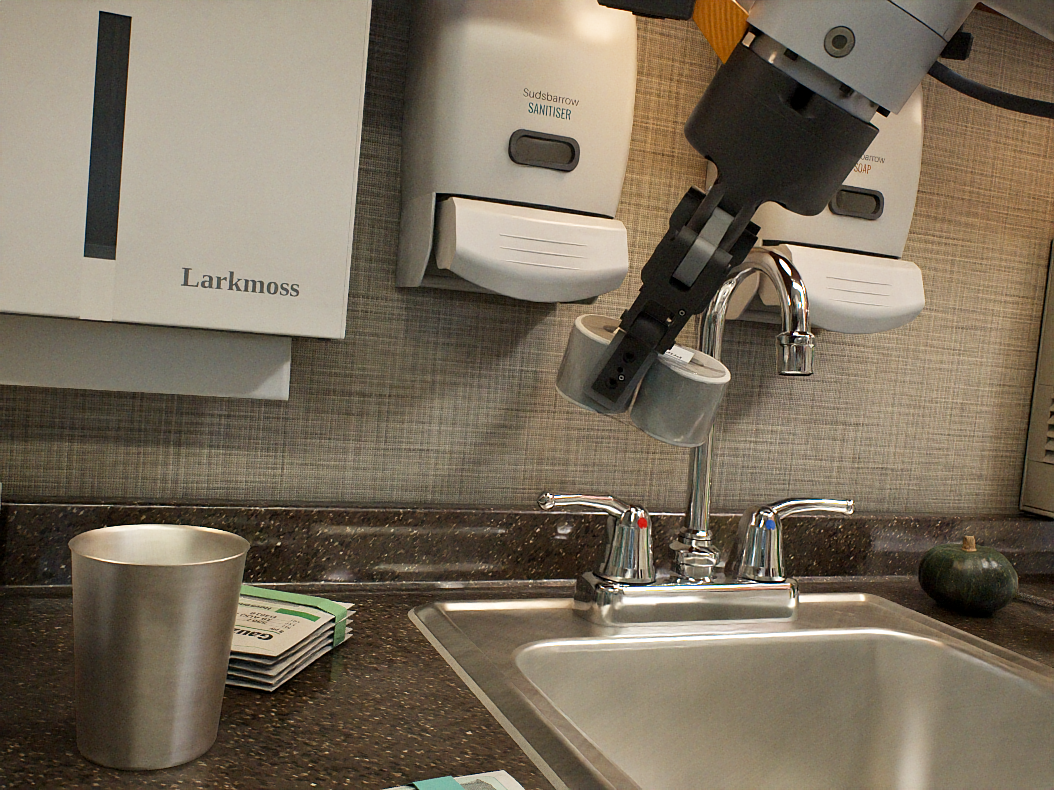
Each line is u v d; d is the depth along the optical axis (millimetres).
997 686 657
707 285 420
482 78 624
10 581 624
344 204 586
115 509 643
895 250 762
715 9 432
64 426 646
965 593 781
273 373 640
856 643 710
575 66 644
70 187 531
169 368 616
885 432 898
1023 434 962
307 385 702
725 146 429
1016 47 913
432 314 731
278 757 434
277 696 500
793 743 688
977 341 929
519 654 595
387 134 706
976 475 944
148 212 547
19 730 436
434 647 596
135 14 535
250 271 570
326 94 576
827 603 777
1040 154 936
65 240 533
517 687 536
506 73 628
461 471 751
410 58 694
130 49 536
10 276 525
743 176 428
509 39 628
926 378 910
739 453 842
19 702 465
